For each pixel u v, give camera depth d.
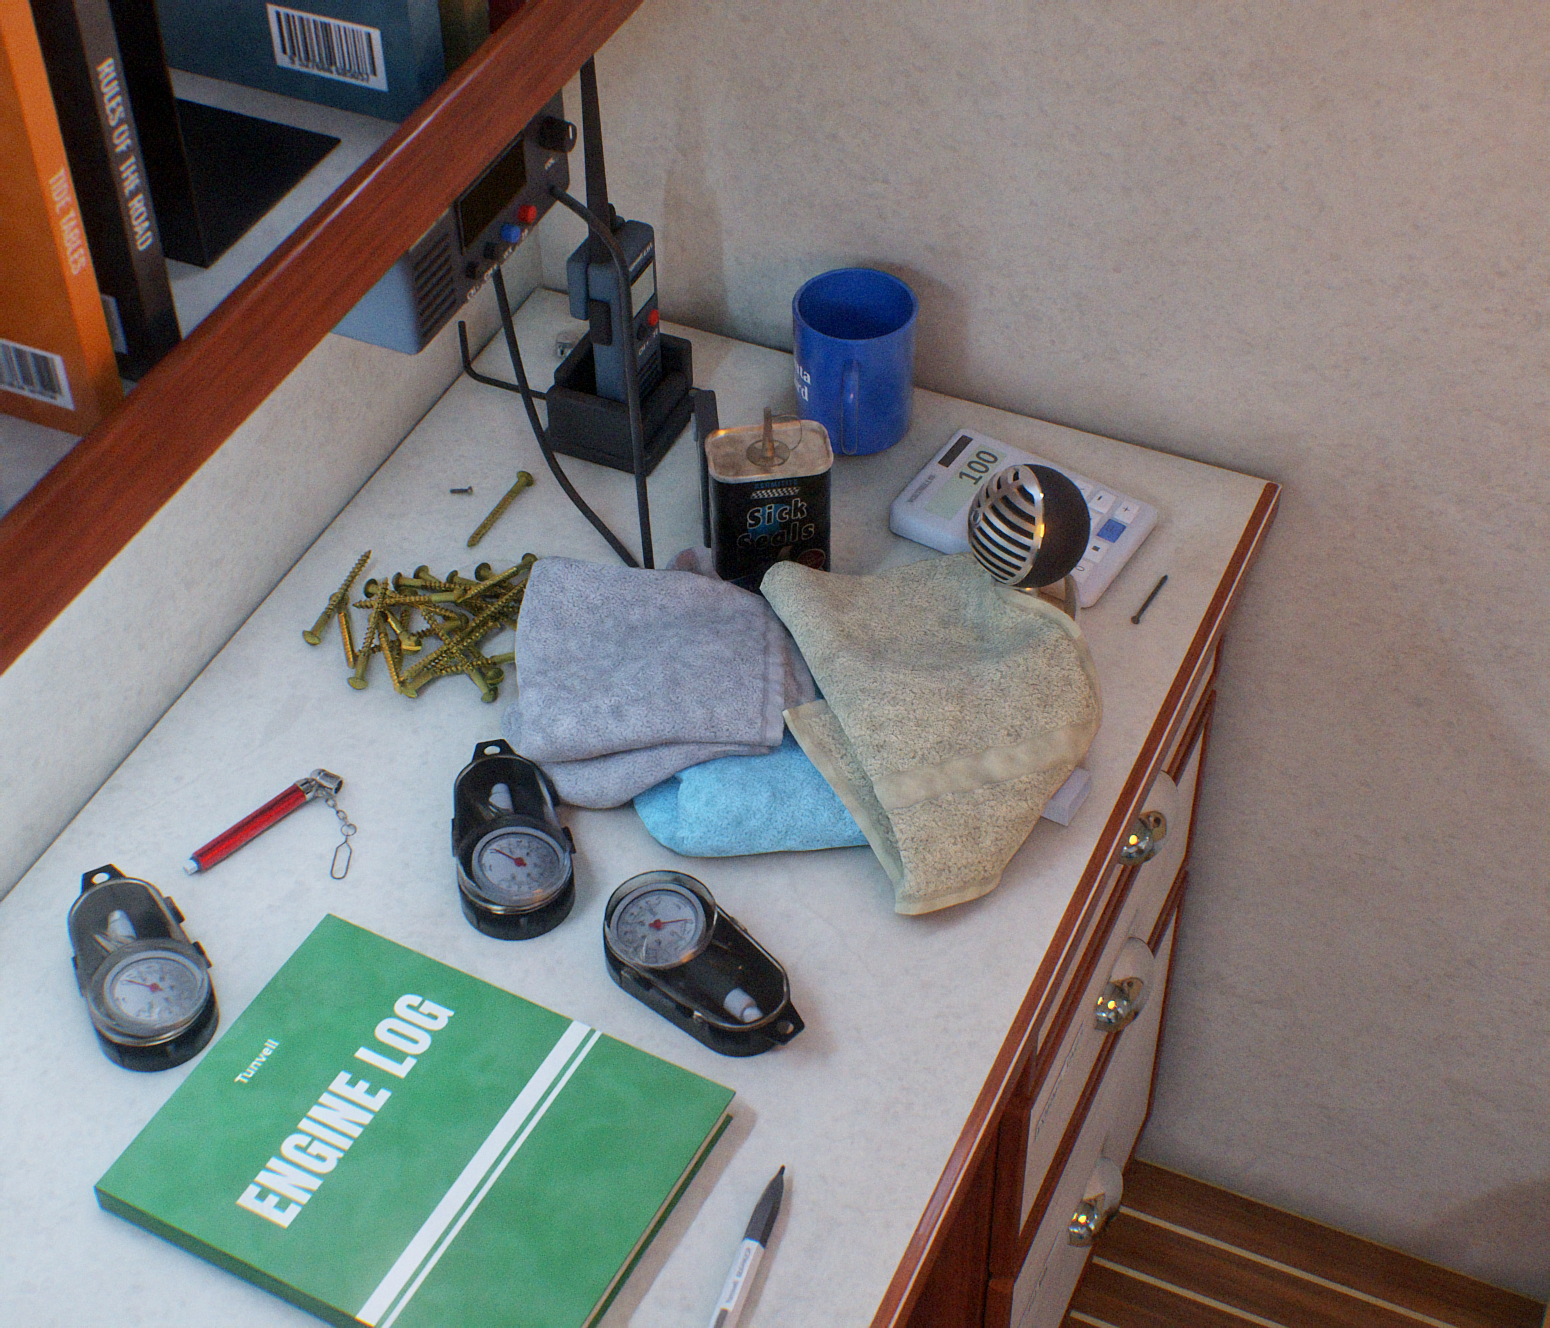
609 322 1.560
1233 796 1.832
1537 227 1.430
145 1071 1.282
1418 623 1.654
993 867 1.352
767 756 1.392
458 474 1.627
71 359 0.962
